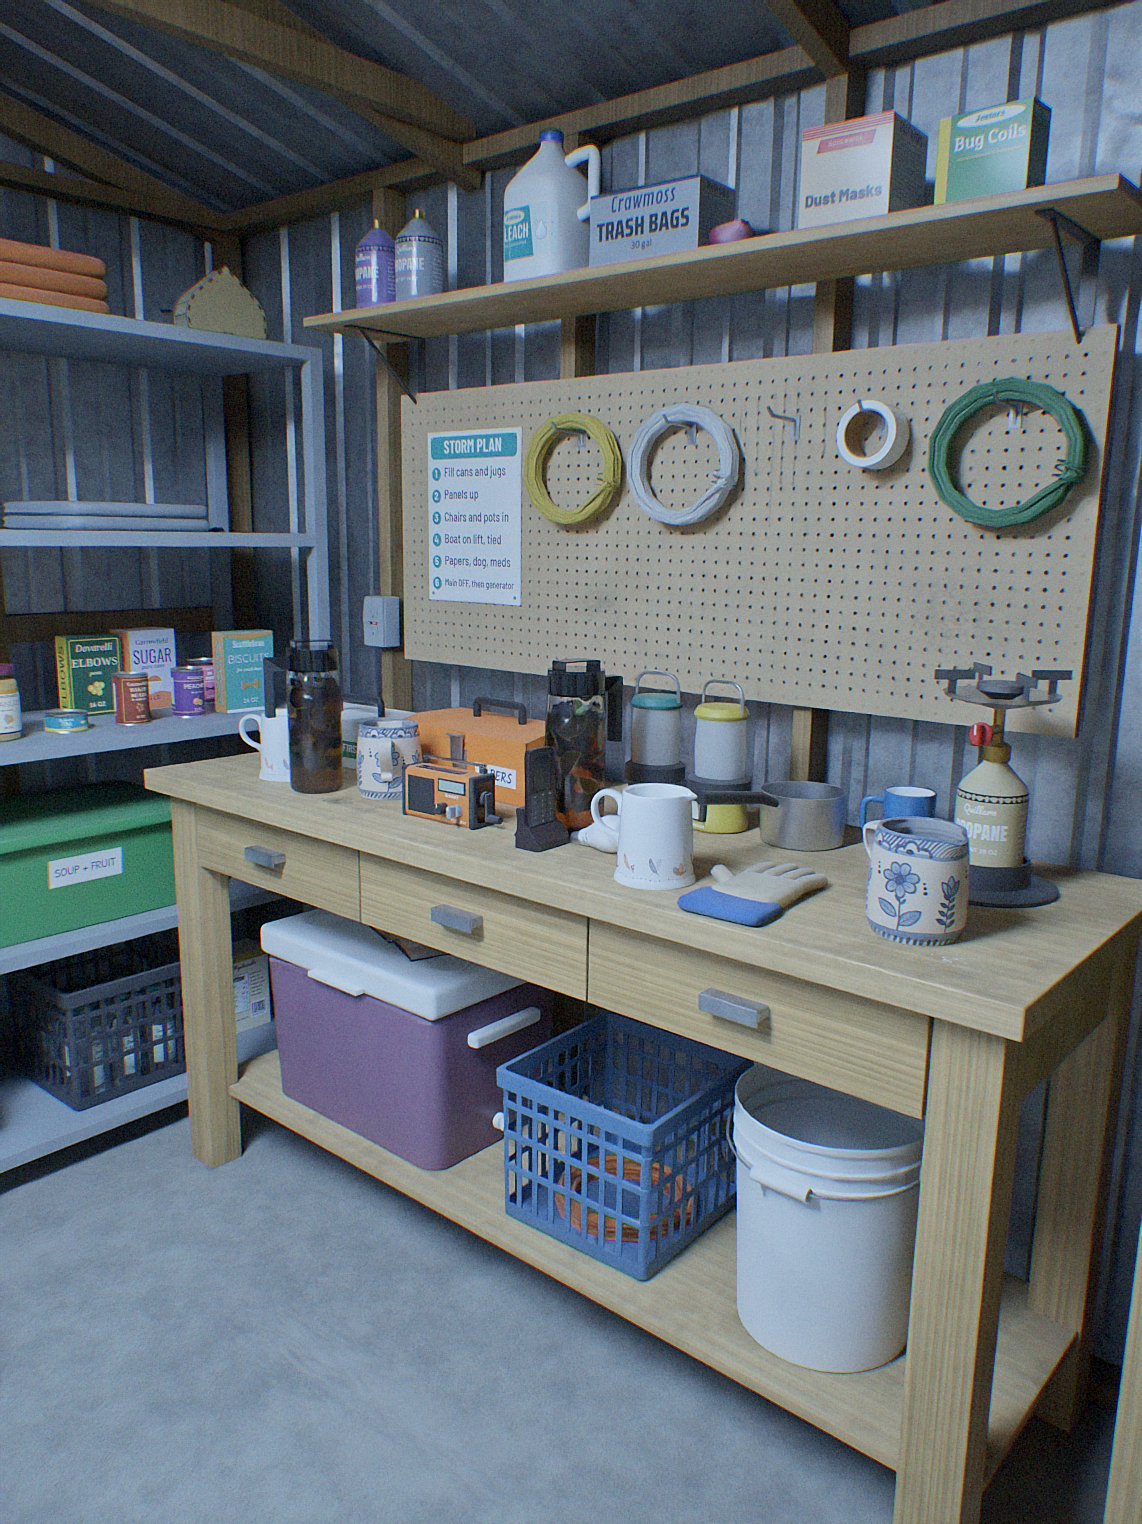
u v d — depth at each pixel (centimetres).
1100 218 149.3
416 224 226.7
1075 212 146.8
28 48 232.9
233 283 259.8
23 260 218.5
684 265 178.6
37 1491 165.2
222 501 296.4
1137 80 160.5
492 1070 222.5
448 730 218.5
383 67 212.7
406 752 210.1
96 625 282.1
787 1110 186.2
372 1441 175.2
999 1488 168.3
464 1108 218.1
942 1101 133.5
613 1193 209.8
